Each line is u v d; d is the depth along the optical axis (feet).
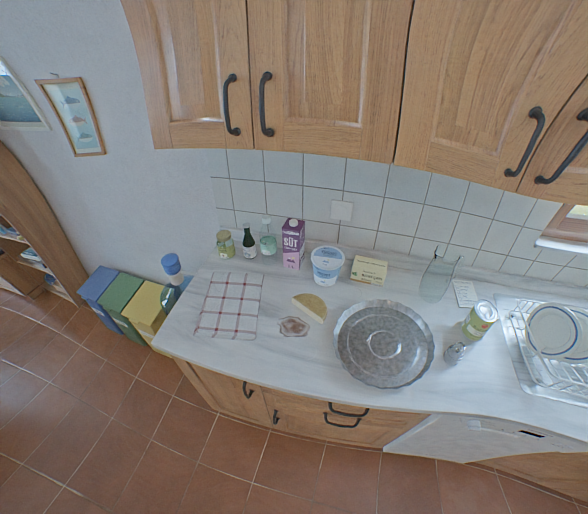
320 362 2.578
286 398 2.858
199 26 1.429
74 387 4.686
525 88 1.185
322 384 2.393
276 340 2.783
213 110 1.858
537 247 2.741
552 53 1.077
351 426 2.739
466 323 2.657
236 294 3.237
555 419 1.896
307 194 3.351
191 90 1.764
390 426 2.860
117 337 5.857
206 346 2.704
